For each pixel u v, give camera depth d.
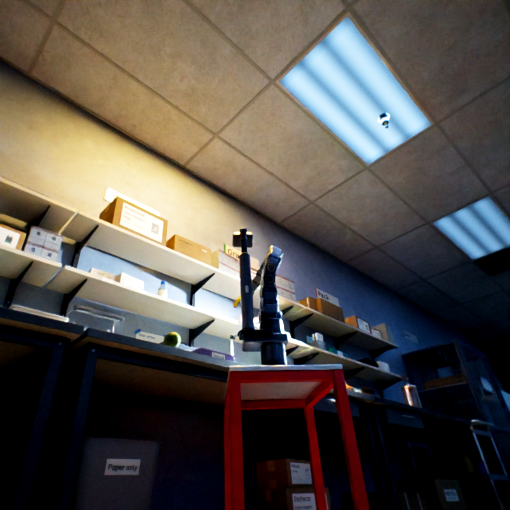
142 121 2.829
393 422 2.516
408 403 2.951
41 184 2.232
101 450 1.375
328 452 2.988
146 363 1.464
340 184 3.482
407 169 3.366
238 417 1.159
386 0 2.219
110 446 1.402
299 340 3.348
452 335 6.418
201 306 2.702
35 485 1.623
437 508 2.804
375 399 2.438
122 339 1.376
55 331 1.249
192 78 2.559
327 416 2.192
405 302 5.562
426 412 2.850
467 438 3.311
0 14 2.213
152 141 2.988
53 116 2.508
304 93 2.684
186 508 2.021
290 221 3.931
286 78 2.583
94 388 1.874
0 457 1.582
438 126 2.979
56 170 2.344
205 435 2.281
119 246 2.266
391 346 4.020
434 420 3.011
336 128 2.952
